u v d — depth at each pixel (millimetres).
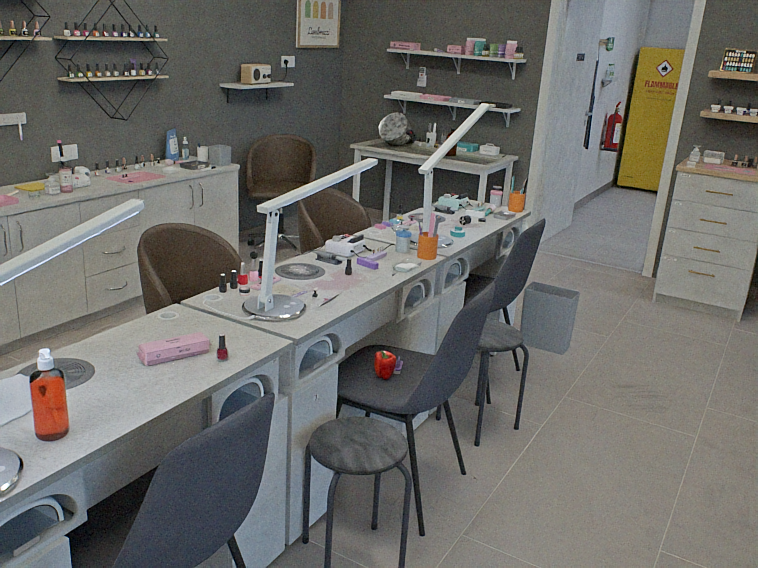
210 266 3214
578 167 6592
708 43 4897
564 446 3160
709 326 4607
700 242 4683
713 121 5004
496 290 3313
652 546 2573
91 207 3849
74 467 1523
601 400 3580
